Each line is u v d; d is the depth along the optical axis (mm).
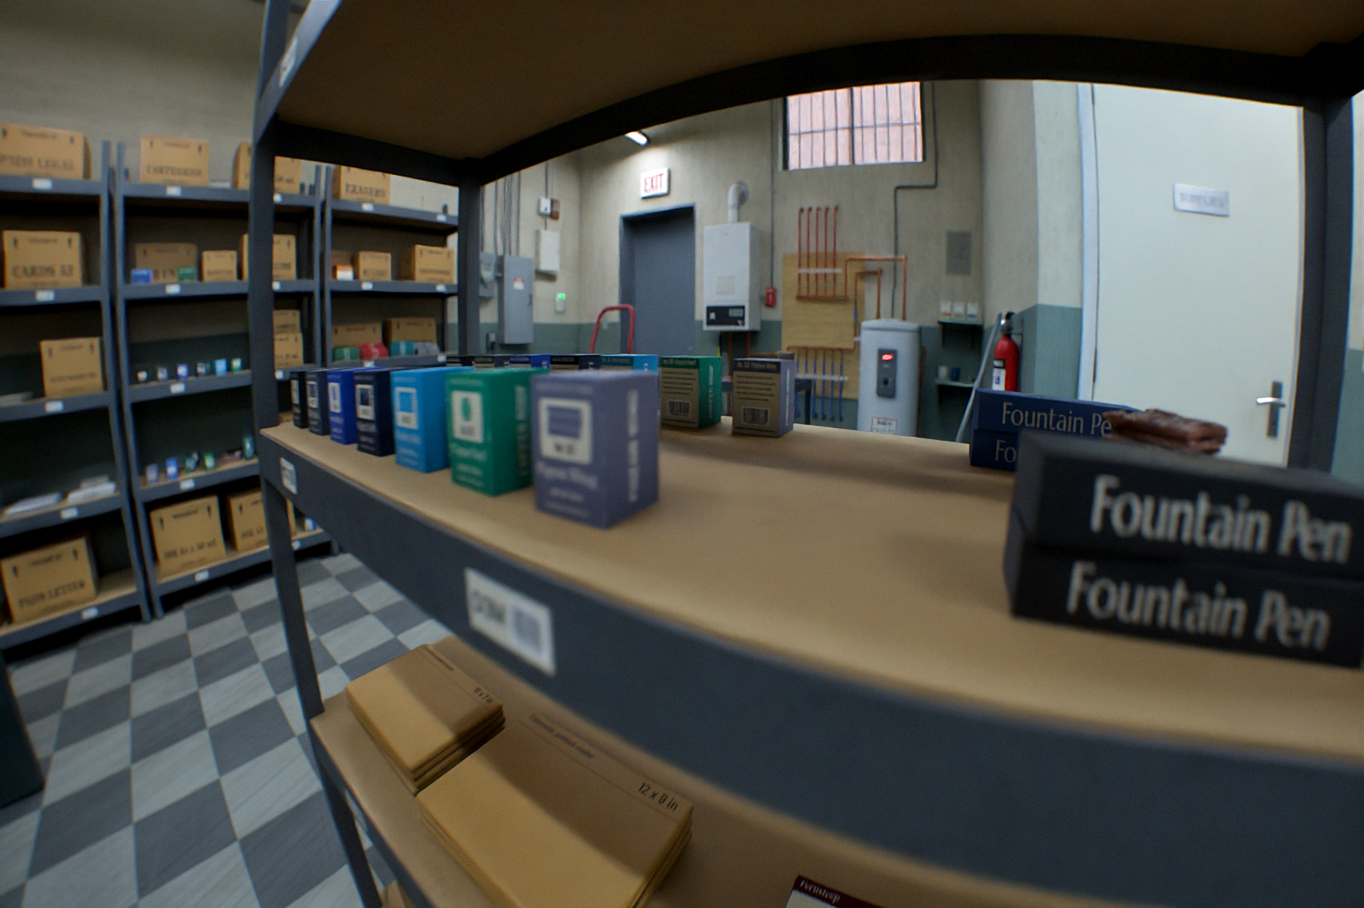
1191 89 309
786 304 4011
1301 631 94
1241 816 77
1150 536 129
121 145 1252
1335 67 199
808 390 2386
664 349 5006
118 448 1407
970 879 438
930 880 449
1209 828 83
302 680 614
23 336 1114
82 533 1327
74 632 1282
